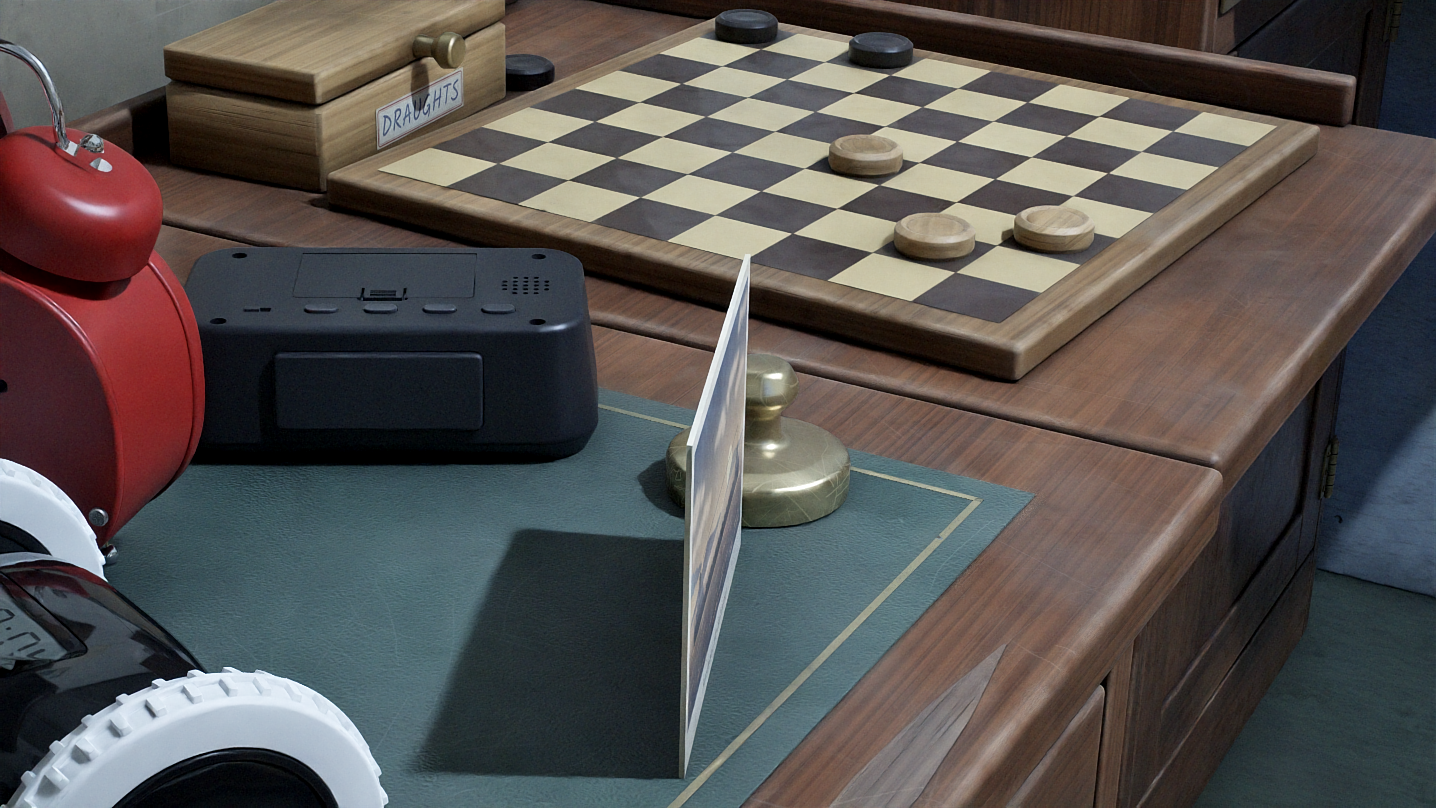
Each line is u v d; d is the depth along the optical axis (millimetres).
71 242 625
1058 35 1151
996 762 623
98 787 461
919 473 766
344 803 500
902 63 1119
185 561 701
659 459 770
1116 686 792
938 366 845
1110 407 817
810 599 691
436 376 749
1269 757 2043
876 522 735
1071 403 819
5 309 630
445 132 1017
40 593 523
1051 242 904
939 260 895
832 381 831
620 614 680
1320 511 2177
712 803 597
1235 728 2053
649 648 663
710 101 1065
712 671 653
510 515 733
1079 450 786
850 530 730
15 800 462
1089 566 715
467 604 683
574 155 994
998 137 1031
